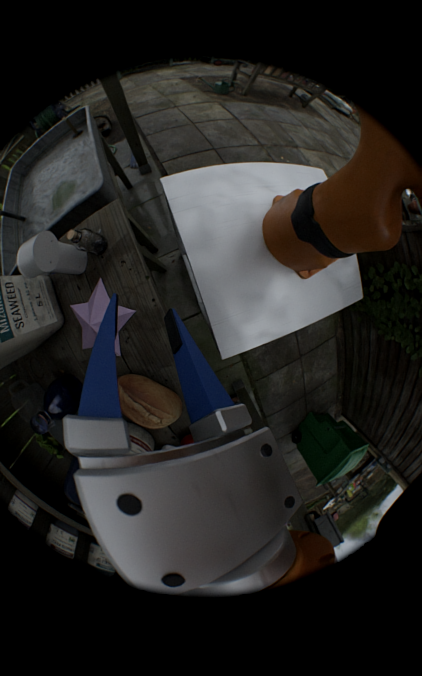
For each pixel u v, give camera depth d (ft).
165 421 0.930
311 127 2.396
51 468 0.837
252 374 4.355
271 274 1.005
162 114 2.255
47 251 0.509
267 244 0.946
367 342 3.312
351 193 0.276
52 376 1.051
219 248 0.949
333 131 2.263
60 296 0.925
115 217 0.854
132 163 2.780
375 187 0.171
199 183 0.837
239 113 2.379
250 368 4.307
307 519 0.743
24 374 1.020
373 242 0.333
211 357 4.127
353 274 1.048
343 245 0.487
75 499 0.368
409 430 1.332
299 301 1.059
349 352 4.269
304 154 2.918
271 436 0.205
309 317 1.092
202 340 4.014
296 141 2.753
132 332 1.031
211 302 1.016
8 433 0.563
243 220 0.916
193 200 0.865
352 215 0.331
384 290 2.145
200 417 0.258
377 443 2.699
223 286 1.001
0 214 0.492
